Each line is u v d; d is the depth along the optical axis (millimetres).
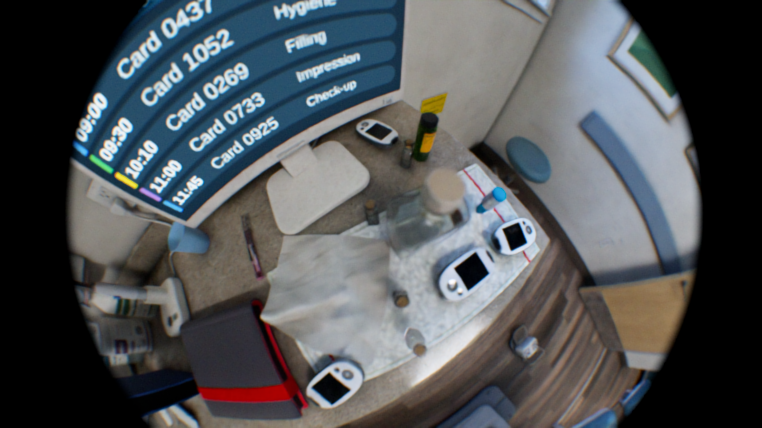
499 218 275
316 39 117
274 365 161
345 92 197
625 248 523
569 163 798
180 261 242
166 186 108
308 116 194
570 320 839
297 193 287
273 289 216
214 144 131
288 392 144
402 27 147
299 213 272
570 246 1046
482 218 275
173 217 137
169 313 165
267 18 72
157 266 229
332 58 146
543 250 252
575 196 856
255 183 316
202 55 61
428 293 232
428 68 410
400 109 395
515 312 945
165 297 171
